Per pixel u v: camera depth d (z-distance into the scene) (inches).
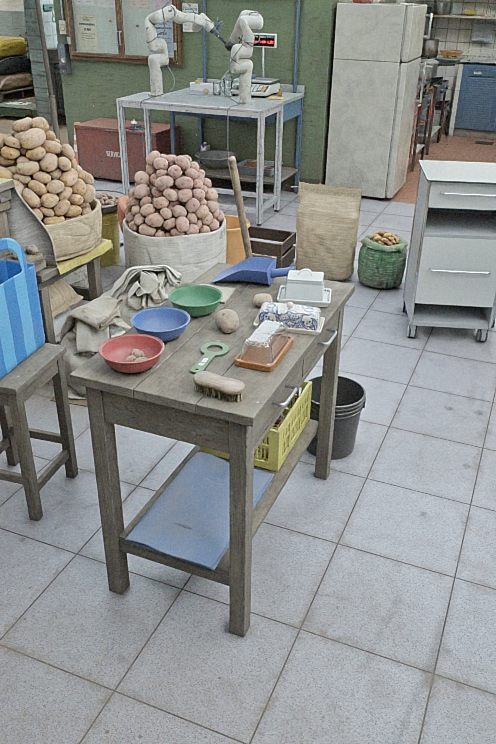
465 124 348.27
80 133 257.02
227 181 263.04
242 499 72.03
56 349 97.04
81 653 79.77
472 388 133.51
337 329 95.53
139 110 263.70
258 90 225.28
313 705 74.56
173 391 69.37
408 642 81.89
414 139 279.74
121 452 113.59
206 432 70.09
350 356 144.02
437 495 105.46
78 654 79.64
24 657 79.17
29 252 125.01
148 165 151.97
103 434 75.56
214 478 91.39
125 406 72.75
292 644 81.35
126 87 261.51
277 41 233.39
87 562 92.16
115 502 80.77
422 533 98.13
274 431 90.98
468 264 141.68
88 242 136.74
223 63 243.59
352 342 149.62
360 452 114.74
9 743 70.29
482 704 75.01
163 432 72.35
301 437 101.58
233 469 70.63
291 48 232.69
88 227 135.38
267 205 221.06
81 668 78.04
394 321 159.24
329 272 177.45
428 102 280.80
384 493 105.65
